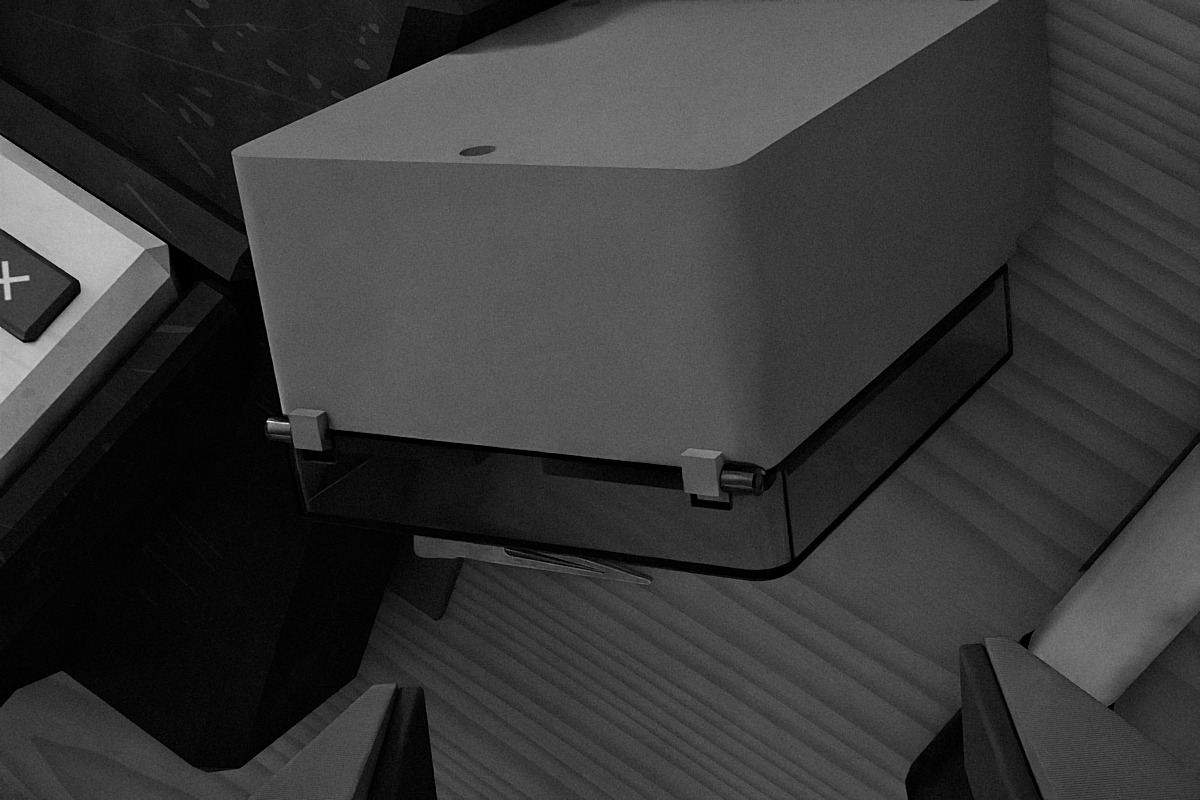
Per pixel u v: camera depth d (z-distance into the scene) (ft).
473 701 1.416
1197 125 1.029
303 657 1.322
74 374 1.091
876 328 0.902
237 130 1.112
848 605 1.236
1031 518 1.154
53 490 1.066
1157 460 1.105
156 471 1.141
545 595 1.349
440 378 0.890
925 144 0.928
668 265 0.813
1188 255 1.055
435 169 0.851
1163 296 1.070
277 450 1.184
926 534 1.191
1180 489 1.055
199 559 1.249
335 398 0.924
